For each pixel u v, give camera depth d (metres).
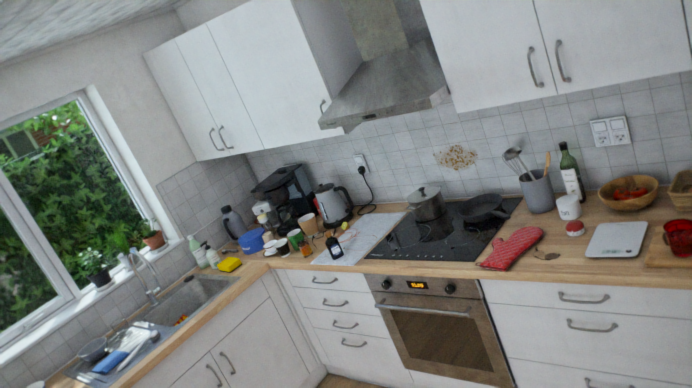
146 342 2.721
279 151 3.486
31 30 2.148
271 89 2.728
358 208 3.245
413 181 2.949
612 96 2.133
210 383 2.787
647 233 1.946
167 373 2.625
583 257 1.963
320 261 2.772
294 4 2.398
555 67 1.854
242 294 2.955
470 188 2.750
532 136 2.413
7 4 1.556
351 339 2.996
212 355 2.804
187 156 3.418
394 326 2.672
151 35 3.290
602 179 2.323
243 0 3.035
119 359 2.633
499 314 2.250
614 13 1.670
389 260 2.507
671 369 1.900
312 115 2.649
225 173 3.600
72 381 2.643
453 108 2.578
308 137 2.743
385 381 3.127
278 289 3.132
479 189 2.721
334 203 3.082
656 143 2.124
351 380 3.319
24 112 2.905
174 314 3.129
